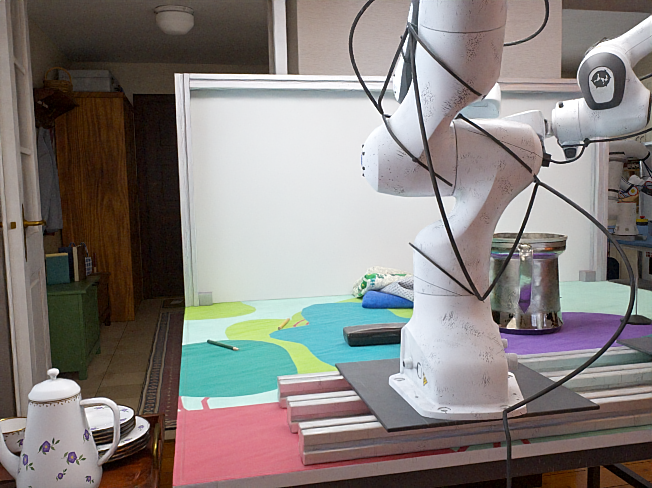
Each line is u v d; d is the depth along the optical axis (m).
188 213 1.815
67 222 5.353
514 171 0.856
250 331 1.500
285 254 1.918
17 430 1.176
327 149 1.916
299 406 0.870
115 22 4.853
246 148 1.864
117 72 6.380
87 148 5.335
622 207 4.090
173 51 5.918
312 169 1.912
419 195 0.895
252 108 1.857
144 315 5.786
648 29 1.252
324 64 2.434
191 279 1.834
